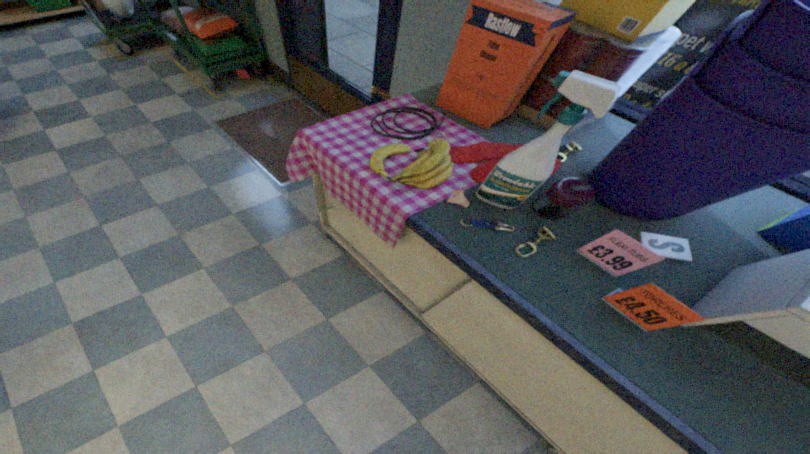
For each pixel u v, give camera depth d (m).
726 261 0.533
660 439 0.461
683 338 0.463
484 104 0.678
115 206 1.361
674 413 0.410
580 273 0.521
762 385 0.429
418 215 0.586
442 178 0.599
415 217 0.583
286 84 1.839
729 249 0.546
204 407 0.944
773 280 0.422
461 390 0.968
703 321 0.440
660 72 1.007
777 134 0.359
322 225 1.201
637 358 0.448
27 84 1.862
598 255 0.518
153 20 1.871
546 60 0.650
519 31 0.533
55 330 1.070
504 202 0.574
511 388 0.798
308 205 1.364
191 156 1.529
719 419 0.407
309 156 0.793
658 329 0.470
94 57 2.026
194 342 1.048
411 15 0.910
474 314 0.673
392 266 0.942
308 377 0.989
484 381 0.982
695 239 0.557
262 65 1.921
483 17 0.555
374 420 0.925
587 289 0.505
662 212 0.542
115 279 1.173
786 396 0.421
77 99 1.781
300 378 0.987
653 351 0.453
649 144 0.471
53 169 1.482
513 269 0.525
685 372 0.438
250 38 1.723
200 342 1.048
